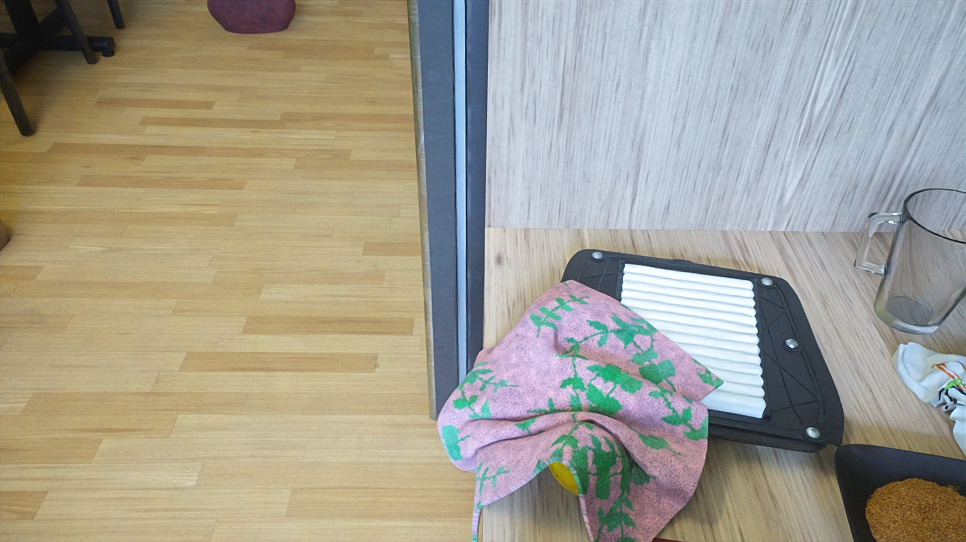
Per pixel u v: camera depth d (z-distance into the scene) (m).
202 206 1.828
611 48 0.753
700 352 0.692
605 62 0.762
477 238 1.026
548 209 0.880
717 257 0.859
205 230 1.757
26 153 1.991
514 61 0.762
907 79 0.775
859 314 0.791
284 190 1.886
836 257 0.862
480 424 0.658
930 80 0.776
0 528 1.186
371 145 2.057
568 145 0.824
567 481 0.578
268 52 2.485
